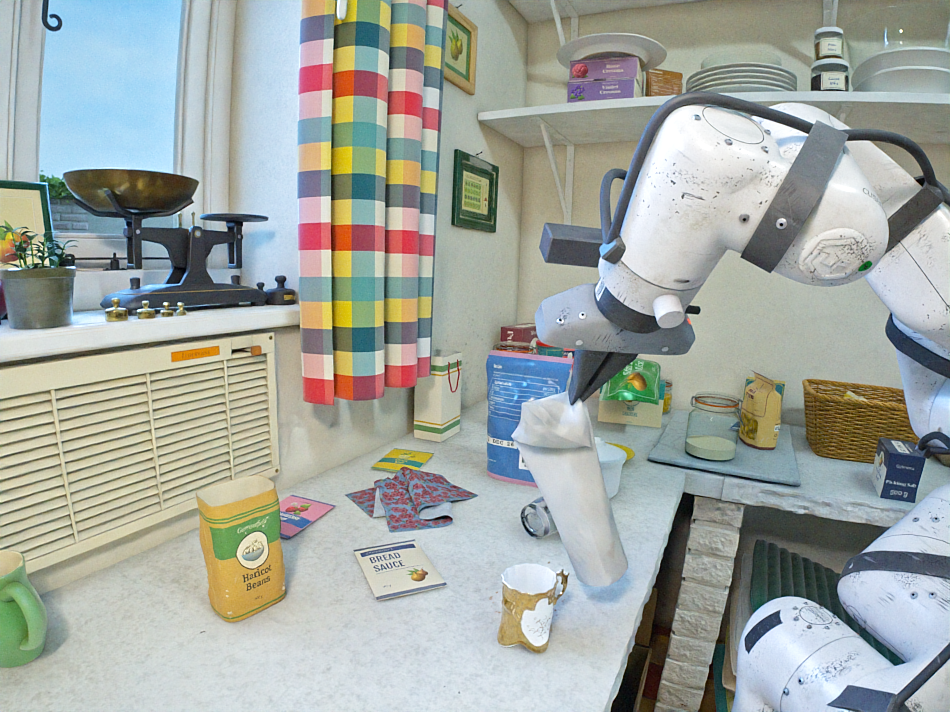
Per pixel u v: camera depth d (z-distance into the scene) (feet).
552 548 2.439
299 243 2.612
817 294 4.371
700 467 3.428
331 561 2.249
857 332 4.248
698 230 0.981
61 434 1.782
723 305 4.782
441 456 3.631
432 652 1.708
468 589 2.092
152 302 2.226
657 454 3.612
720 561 3.473
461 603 1.994
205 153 3.065
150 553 2.169
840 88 3.243
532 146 5.396
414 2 2.752
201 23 2.871
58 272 1.698
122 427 2.023
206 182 3.091
